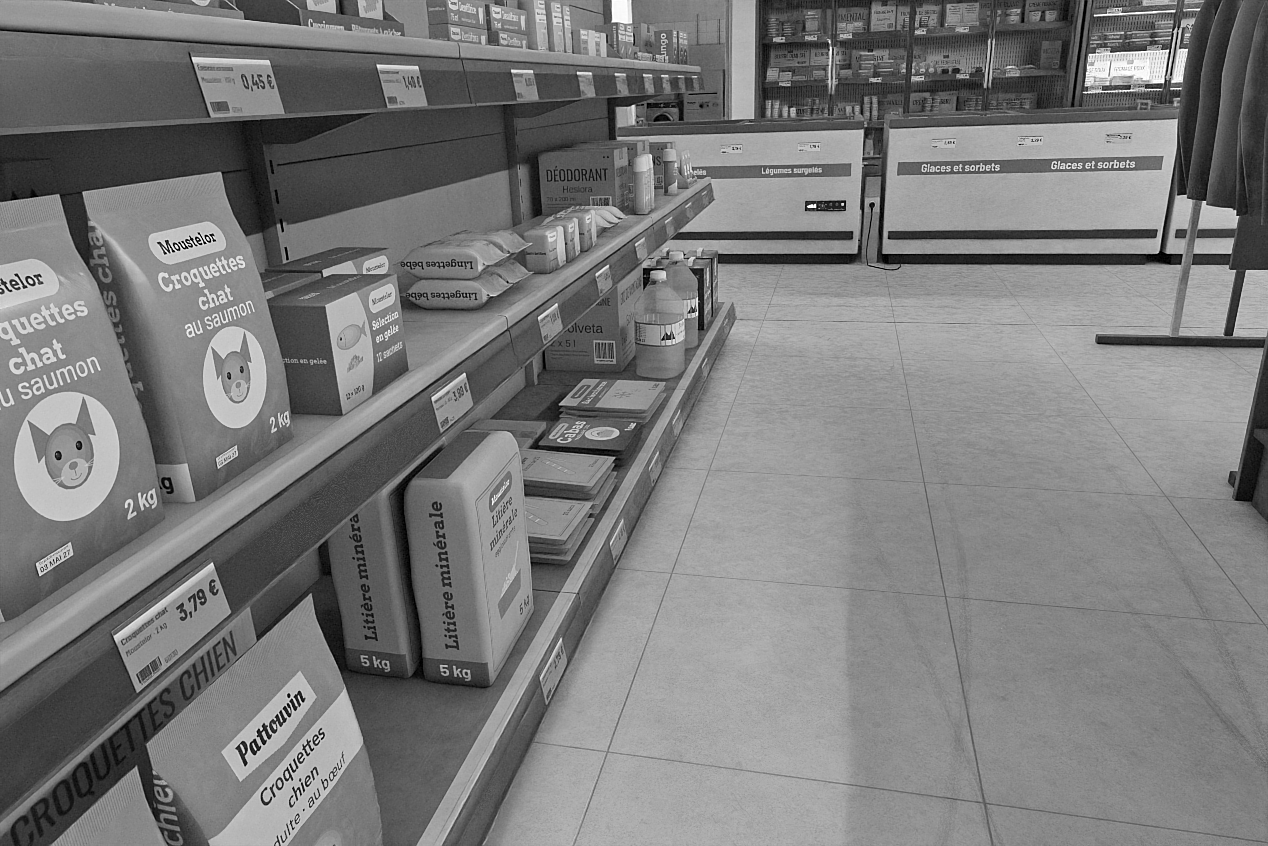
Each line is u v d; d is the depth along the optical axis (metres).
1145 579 1.960
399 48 1.220
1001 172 5.063
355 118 1.472
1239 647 1.720
